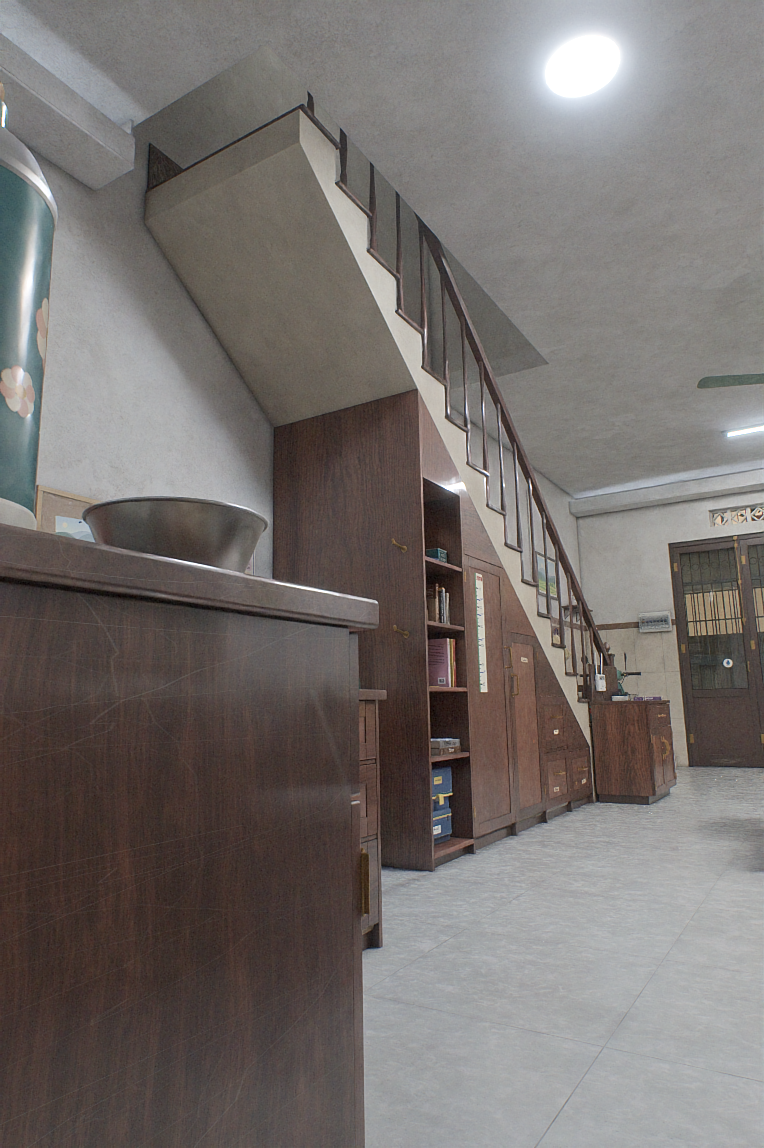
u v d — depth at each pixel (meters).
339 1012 0.589
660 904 2.566
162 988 0.447
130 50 2.717
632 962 2.004
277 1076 0.521
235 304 3.516
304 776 0.585
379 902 2.186
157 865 0.454
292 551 3.800
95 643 0.434
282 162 2.971
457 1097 1.334
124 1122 0.414
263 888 0.531
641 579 8.295
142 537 0.568
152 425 3.263
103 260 3.134
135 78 2.837
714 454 7.338
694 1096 1.322
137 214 3.330
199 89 3.795
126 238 3.258
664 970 1.940
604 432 6.677
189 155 3.672
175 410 3.393
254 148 3.028
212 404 3.610
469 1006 1.734
